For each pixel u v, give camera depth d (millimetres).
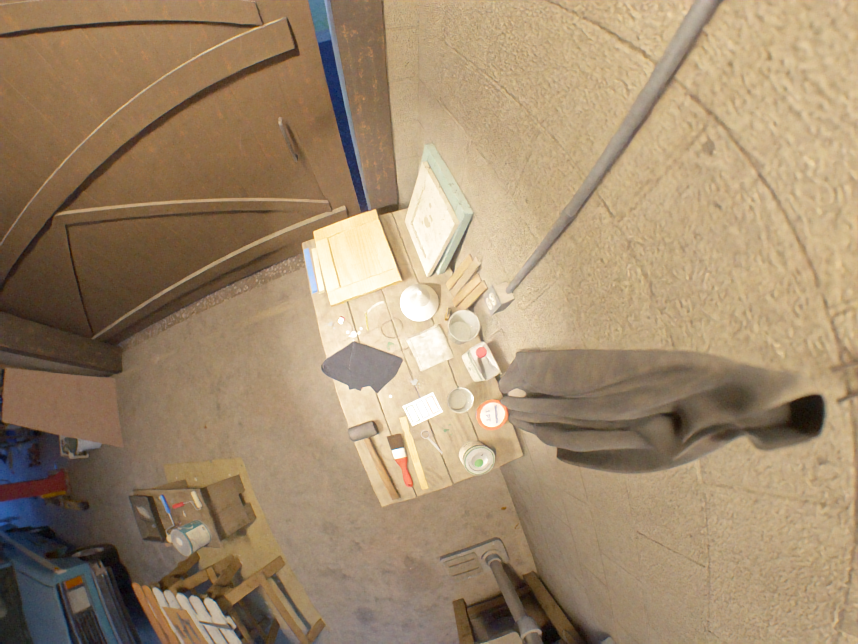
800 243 72
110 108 388
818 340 63
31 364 657
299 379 1726
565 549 716
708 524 158
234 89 683
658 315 272
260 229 1544
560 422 520
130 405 1510
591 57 200
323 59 3279
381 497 869
